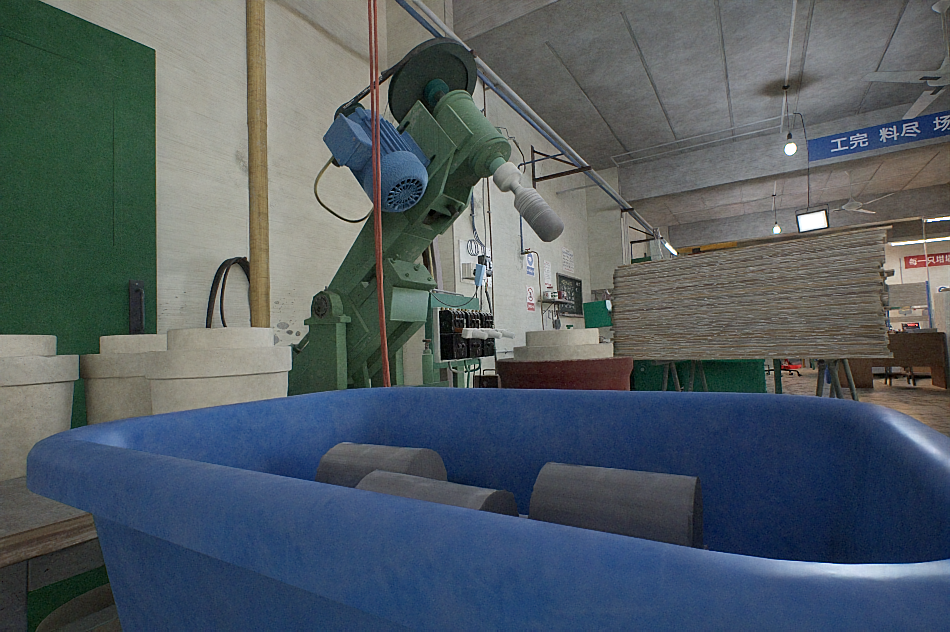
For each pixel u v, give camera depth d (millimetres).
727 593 104
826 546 345
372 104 837
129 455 266
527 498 504
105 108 1624
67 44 1550
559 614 118
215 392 640
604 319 4107
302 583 168
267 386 689
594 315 4154
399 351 1302
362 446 472
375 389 639
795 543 372
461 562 135
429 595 139
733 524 404
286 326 2341
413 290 1155
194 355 630
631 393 475
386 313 1099
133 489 235
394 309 1102
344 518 163
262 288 890
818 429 370
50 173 1495
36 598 1408
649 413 459
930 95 3684
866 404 340
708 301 2267
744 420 417
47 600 1427
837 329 1934
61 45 1537
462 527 144
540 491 347
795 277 2033
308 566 166
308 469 555
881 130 5115
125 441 407
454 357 1248
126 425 411
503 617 126
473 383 2734
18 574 448
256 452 507
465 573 133
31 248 1447
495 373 2899
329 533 163
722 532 407
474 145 1004
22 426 626
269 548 178
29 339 653
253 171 898
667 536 295
